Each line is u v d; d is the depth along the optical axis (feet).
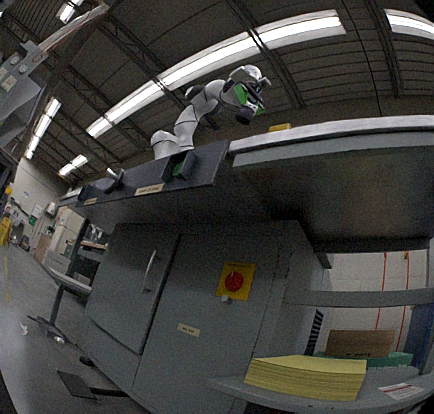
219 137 12.035
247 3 5.813
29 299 4.837
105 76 10.640
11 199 20.561
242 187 1.983
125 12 6.743
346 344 2.092
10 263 7.823
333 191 1.753
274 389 0.962
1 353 1.357
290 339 2.099
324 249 2.571
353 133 1.185
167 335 2.311
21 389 1.002
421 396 0.235
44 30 7.066
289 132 1.485
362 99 7.608
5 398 0.566
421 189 1.243
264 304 1.925
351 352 1.984
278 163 1.502
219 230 2.682
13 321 2.649
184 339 2.171
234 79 2.521
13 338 2.046
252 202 2.151
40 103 10.719
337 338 2.230
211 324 2.108
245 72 2.414
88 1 5.776
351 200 1.761
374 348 1.788
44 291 7.335
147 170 2.302
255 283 2.090
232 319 2.018
